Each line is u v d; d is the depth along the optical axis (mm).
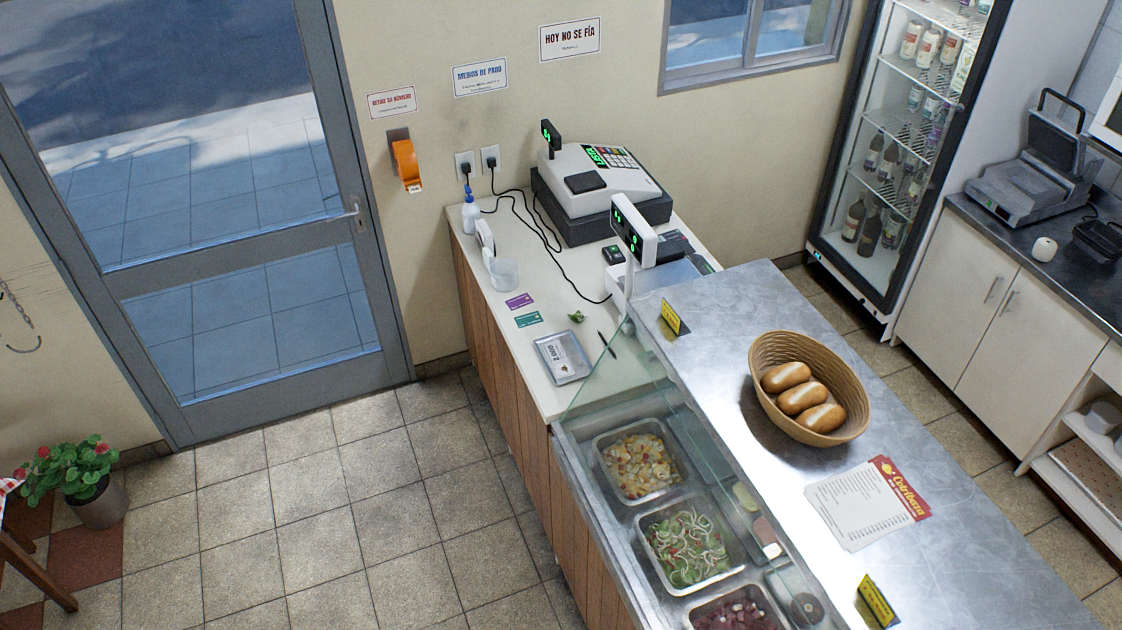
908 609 1236
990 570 1285
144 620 2477
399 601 2554
